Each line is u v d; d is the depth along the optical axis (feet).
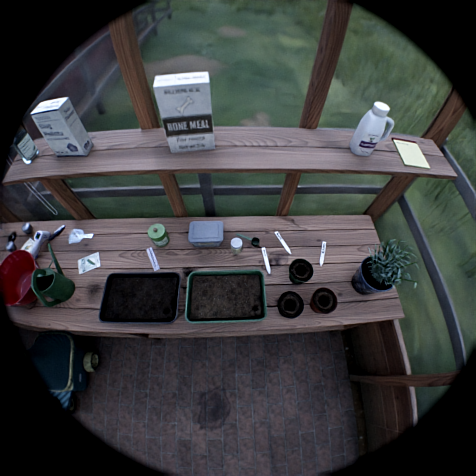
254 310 3.205
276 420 4.525
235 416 4.538
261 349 5.294
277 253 3.728
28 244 3.563
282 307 2.990
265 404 4.690
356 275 3.272
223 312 3.089
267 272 3.549
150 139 2.357
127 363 4.951
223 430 4.381
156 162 2.175
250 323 3.147
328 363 5.172
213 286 3.258
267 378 4.973
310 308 3.290
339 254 3.771
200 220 3.994
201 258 3.620
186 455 4.058
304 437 4.349
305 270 3.324
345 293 3.427
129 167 2.130
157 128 2.461
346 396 4.796
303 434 4.382
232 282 3.302
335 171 2.267
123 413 4.389
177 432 4.298
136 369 4.908
